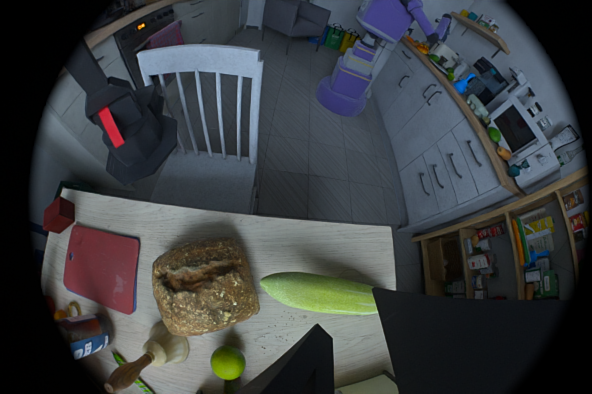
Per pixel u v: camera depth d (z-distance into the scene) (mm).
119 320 162
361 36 2345
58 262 130
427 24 623
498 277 722
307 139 1387
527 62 396
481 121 618
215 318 176
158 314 198
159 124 297
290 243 312
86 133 383
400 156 1310
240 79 383
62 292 114
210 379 179
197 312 164
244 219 305
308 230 330
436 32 650
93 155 459
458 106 741
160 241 245
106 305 157
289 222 326
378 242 360
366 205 1294
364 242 351
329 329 268
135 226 236
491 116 614
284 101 1509
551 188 326
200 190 572
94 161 495
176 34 687
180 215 273
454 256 1090
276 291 199
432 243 1110
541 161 355
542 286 352
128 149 226
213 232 281
